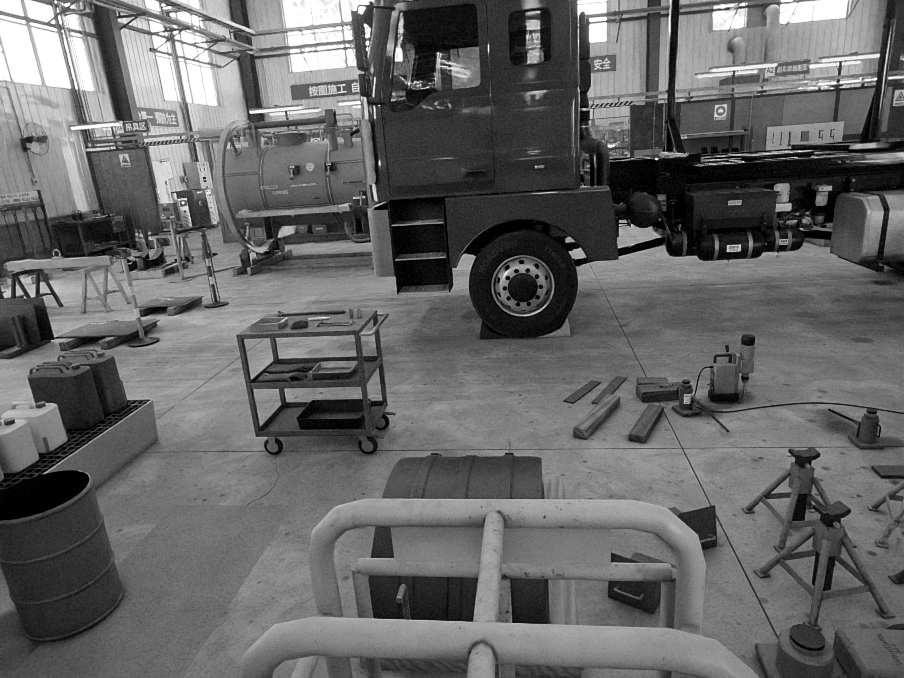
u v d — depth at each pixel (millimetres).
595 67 21535
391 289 8369
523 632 753
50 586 2400
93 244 13922
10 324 6709
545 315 5710
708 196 5378
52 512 2344
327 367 3951
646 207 5488
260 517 3218
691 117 12777
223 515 3263
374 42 5142
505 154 5213
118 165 14657
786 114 12541
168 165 17837
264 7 22282
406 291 5736
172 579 2784
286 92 23130
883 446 3400
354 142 9960
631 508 990
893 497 2809
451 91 5112
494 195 5326
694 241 5692
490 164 5251
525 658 742
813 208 5752
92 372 3881
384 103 5196
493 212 5364
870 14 20056
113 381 3977
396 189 5412
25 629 2483
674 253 5772
